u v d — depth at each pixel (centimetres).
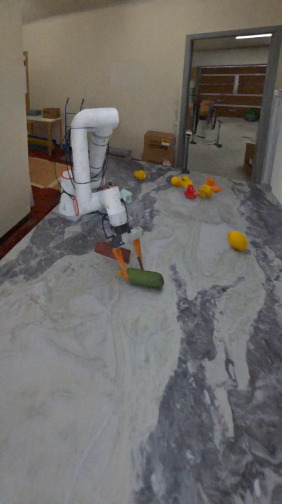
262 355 51.2
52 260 78.5
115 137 346.5
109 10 321.3
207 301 63.8
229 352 51.8
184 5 269.6
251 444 38.7
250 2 236.4
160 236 90.6
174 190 128.8
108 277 71.7
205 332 55.9
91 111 88.1
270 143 127.0
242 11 241.1
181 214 105.6
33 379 47.1
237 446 38.5
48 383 46.5
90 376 47.6
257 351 52.0
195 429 40.4
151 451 38.0
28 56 419.9
